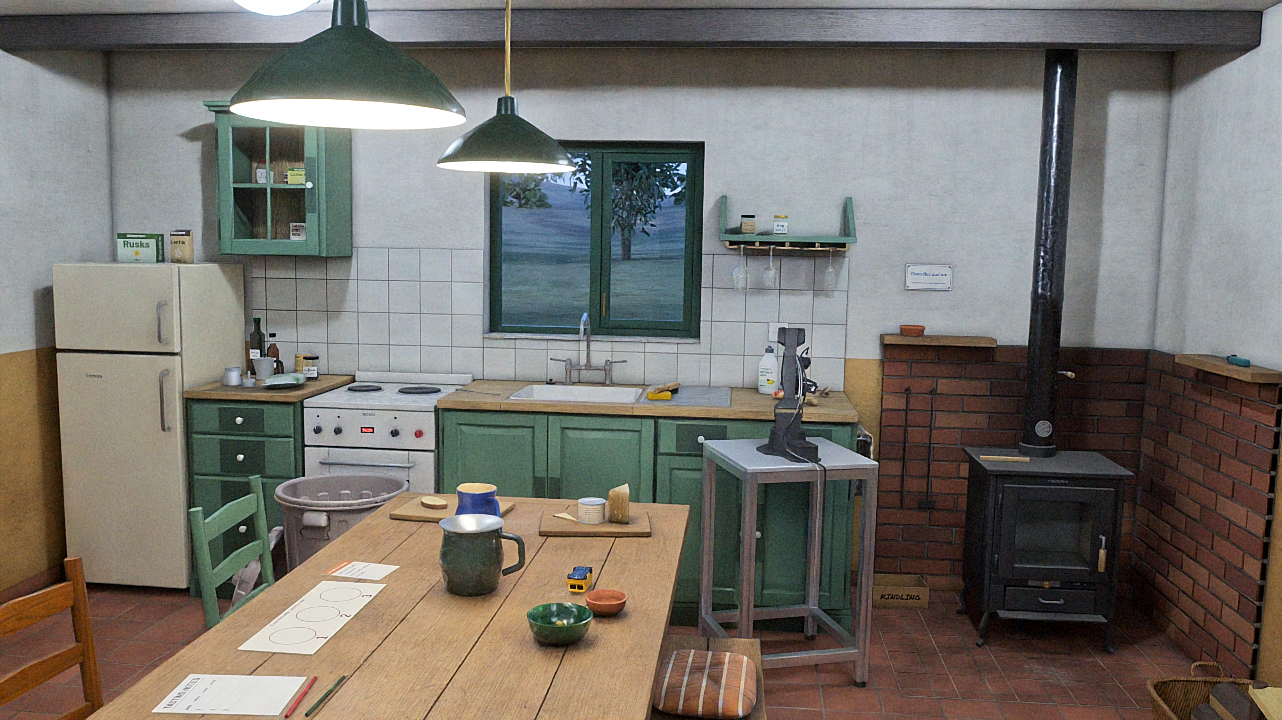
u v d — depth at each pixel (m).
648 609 2.163
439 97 1.423
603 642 1.978
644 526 2.737
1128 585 4.486
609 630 2.040
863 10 3.618
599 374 4.630
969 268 4.420
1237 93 3.663
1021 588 3.857
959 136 4.360
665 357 4.590
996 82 4.318
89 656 1.990
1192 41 3.519
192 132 4.697
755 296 4.518
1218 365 3.486
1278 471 3.309
